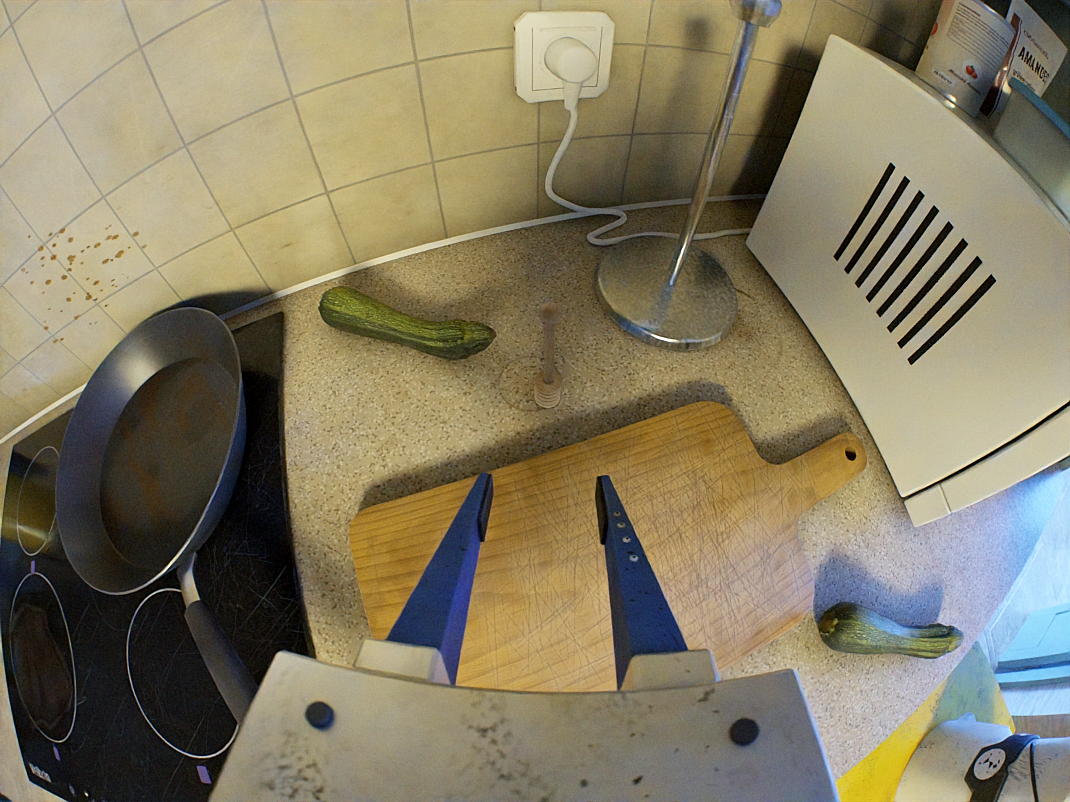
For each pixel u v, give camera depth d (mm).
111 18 91
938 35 135
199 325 324
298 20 178
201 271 322
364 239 380
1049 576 876
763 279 404
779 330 372
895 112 173
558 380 313
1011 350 148
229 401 322
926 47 157
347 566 272
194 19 135
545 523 273
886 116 182
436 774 54
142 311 318
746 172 438
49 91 95
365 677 72
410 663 88
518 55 255
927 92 141
